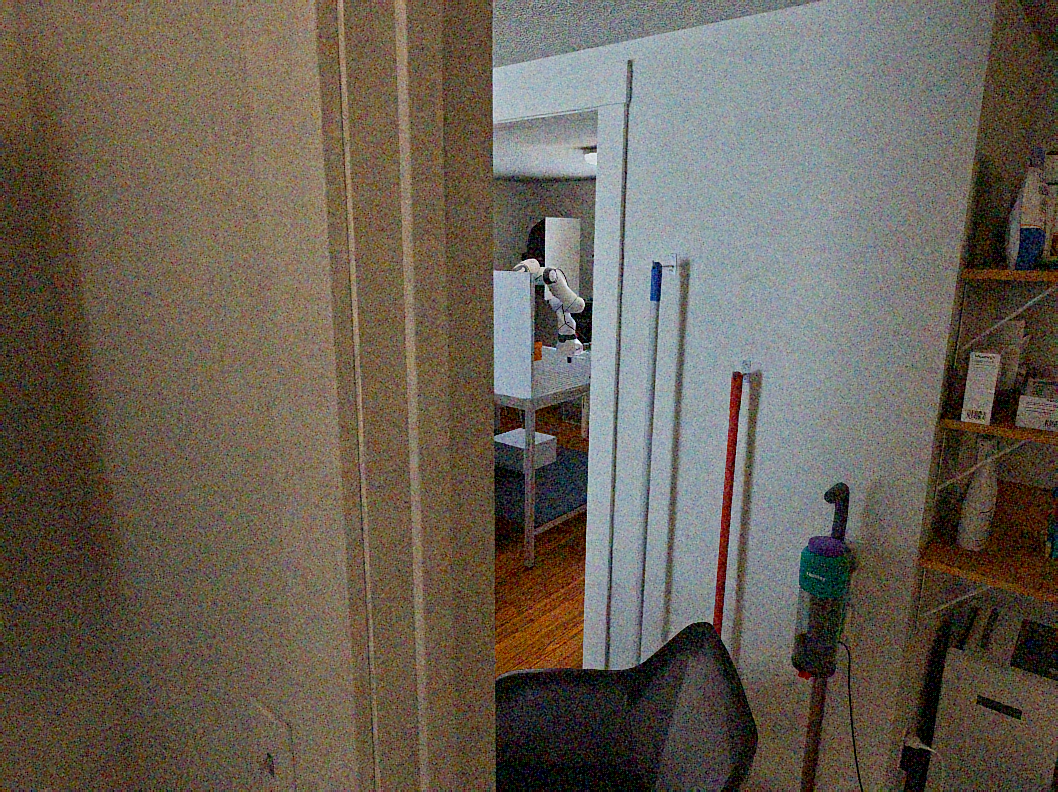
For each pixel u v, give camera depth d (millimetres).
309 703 553
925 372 1469
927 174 1408
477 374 548
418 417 493
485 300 550
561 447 4852
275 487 567
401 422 496
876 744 1670
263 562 604
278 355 496
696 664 1418
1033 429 1408
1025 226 1366
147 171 628
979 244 1553
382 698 522
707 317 1777
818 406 1629
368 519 486
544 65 1980
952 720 1893
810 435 1652
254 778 697
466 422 547
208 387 619
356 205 440
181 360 647
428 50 452
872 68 1441
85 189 737
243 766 711
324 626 517
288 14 421
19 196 816
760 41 1580
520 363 3308
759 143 1619
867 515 1596
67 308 840
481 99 508
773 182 1612
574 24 1660
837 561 1474
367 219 448
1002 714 1809
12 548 864
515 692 1613
